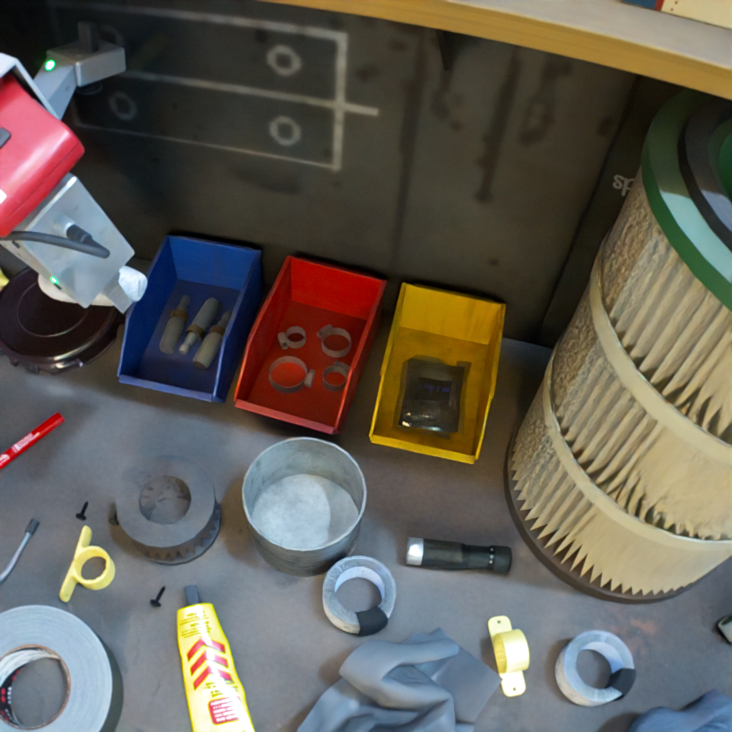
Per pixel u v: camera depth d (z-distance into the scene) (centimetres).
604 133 56.8
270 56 58.4
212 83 61.9
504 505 69.8
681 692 60.0
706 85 31.7
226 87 62.0
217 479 69.6
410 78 57.3
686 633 63.1
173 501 62.7
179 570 64.3
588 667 61.2
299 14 54.5
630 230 43.9
